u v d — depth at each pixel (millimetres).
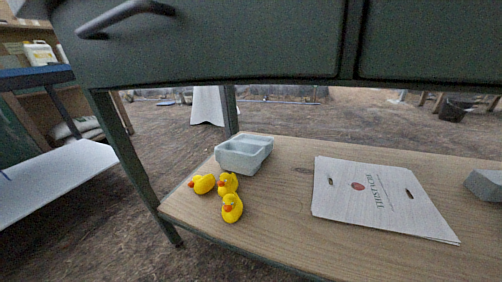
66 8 199
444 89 108
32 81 485
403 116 1806
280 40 124
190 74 173
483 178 419
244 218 456
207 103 1786
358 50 175
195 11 137
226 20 131
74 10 194
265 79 161
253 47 135
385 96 2742
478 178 432
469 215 379
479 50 81
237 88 3077
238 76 155
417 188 484
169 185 981
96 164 826
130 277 517
